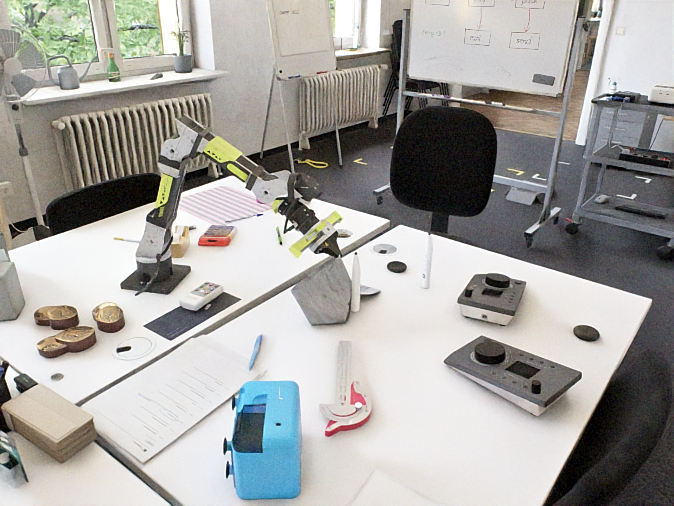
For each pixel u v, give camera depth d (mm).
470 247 1771
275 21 4026
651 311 2789
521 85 3343
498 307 1332
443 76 3644
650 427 941
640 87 5178
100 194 1980
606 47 5245
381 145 5577
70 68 3601
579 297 1494
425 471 958
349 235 1872
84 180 3770
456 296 1493
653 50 5015
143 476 959
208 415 1076
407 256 1708
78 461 938
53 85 3753
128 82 3907
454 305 1451
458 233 3635
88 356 1228
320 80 5278
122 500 868
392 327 1356
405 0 6209
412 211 3977
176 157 1340
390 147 5512
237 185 2263
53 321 1308
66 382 1148
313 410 1091
